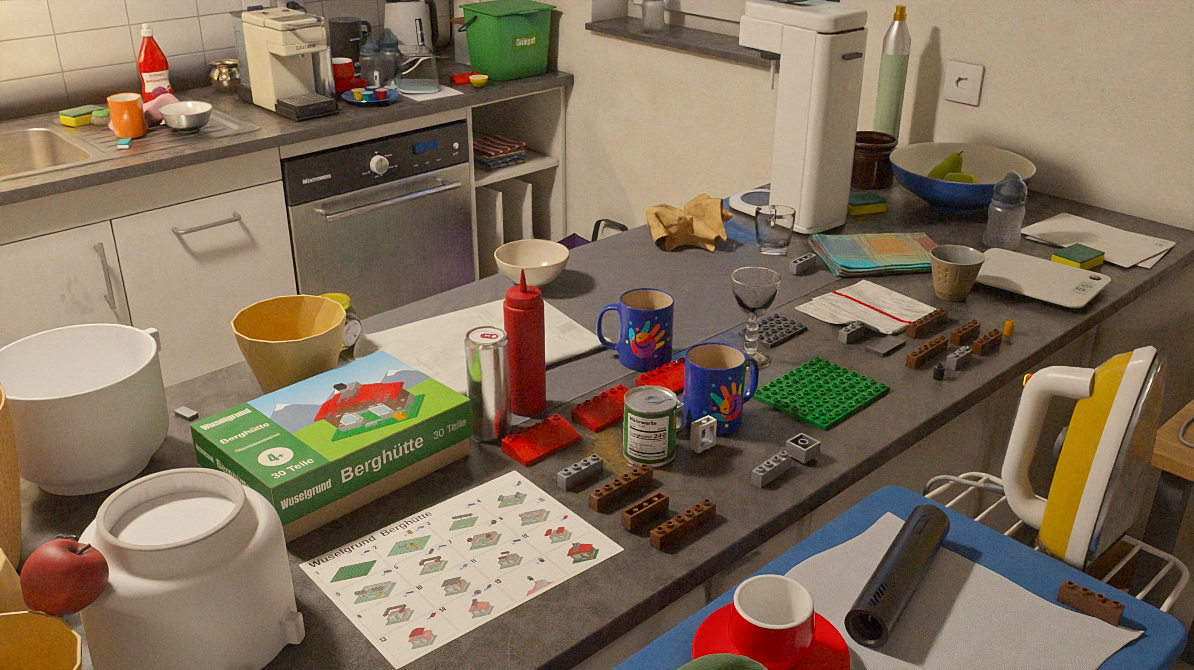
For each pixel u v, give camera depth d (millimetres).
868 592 1131
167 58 3103
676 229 2054
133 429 1304
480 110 3738
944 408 1524
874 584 1141
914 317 1776
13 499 1157
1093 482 1215
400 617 1131
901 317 1780
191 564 999
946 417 1534
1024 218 2215
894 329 1731
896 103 2432
